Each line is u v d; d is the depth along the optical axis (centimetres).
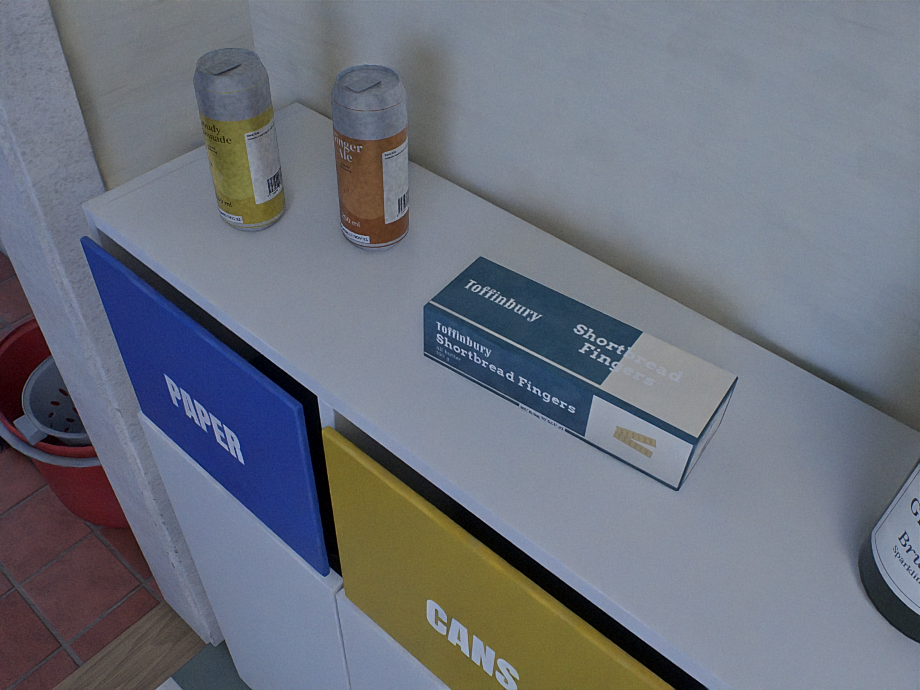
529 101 62.9
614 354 50.7
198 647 133.5
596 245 66.1
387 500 52.9
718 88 51.8
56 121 69.4
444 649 60.5
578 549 46.2
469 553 49.0
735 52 49.7
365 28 70.8
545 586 92.5
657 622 43.2
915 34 42.3
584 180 63.4
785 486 49.7
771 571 45.5
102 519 146.6
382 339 57.5
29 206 72.8
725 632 42.9
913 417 54.6
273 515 71.3
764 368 56.7
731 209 55.9
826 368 57.4
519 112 64.1
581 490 49.1
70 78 68.5
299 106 79.9
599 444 50.8
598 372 49.6
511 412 53.2
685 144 55.6
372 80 56.5
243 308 59.3
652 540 46.8
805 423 53.3
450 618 56.5
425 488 73.0
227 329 86.8
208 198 68.7
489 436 51.7
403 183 60.9
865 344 54.3
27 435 127.0
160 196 68.7
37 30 64.2
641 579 45.0
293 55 79.7
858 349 54.8
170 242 64.4
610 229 64.2
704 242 58.9
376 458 63.2
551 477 49.7
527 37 59.7
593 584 44.7
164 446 83.5
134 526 120.5
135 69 74.3
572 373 49.5
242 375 58.6
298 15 75.9
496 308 53.3
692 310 60.7
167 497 105.6
